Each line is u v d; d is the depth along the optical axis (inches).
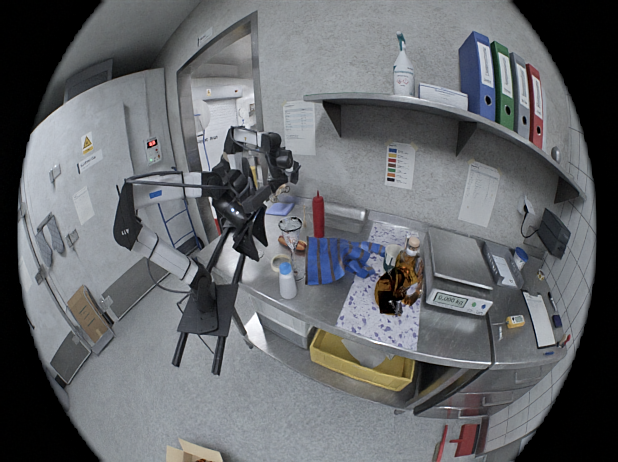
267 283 25.51
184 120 57.40
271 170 30.82
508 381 8.94
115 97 31.58
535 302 11.57
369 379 32.19
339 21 22.12
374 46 22.53
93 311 33.66
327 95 22.54
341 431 29.00
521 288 15.66
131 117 43.24
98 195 36.28
